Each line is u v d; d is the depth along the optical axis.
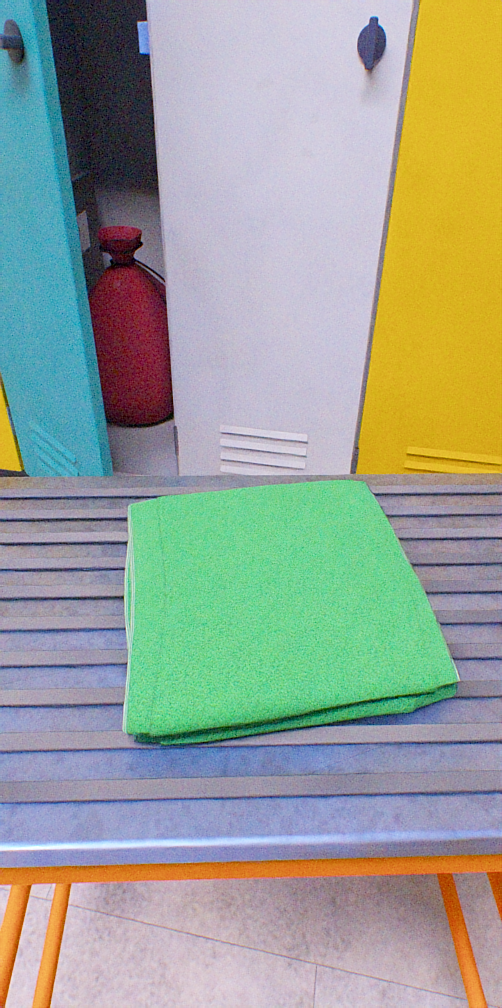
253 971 0.604
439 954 0.617
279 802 0.233
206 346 0.872
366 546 0.312
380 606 0.278
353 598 0.282
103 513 0.362
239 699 0.240
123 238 1.098
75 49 1.087
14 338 0.865
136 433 1.160
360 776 0.239
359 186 0.716
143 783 0.236
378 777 0.238
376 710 0.253
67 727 0.256
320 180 0.721
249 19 0.645
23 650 0.286
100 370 1.101
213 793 0.233
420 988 0.596
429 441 0.891
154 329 1.070
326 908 0.647
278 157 0.715
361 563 0.302
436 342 0.805
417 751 0.249
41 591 0.313
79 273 0.676
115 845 0.221
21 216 0.702
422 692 0.252
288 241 0.767
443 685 0.255
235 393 0.907
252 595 0.282
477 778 0.239
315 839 0.223
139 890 0.659
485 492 0.383
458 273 0.751
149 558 0.304
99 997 0.587
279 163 0.719
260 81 0.675
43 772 0.241
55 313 0.737
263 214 0.755
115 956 0.612
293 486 0.349
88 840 0.221
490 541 0.349
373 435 0.903
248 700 0.240
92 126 1.159
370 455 0.924
